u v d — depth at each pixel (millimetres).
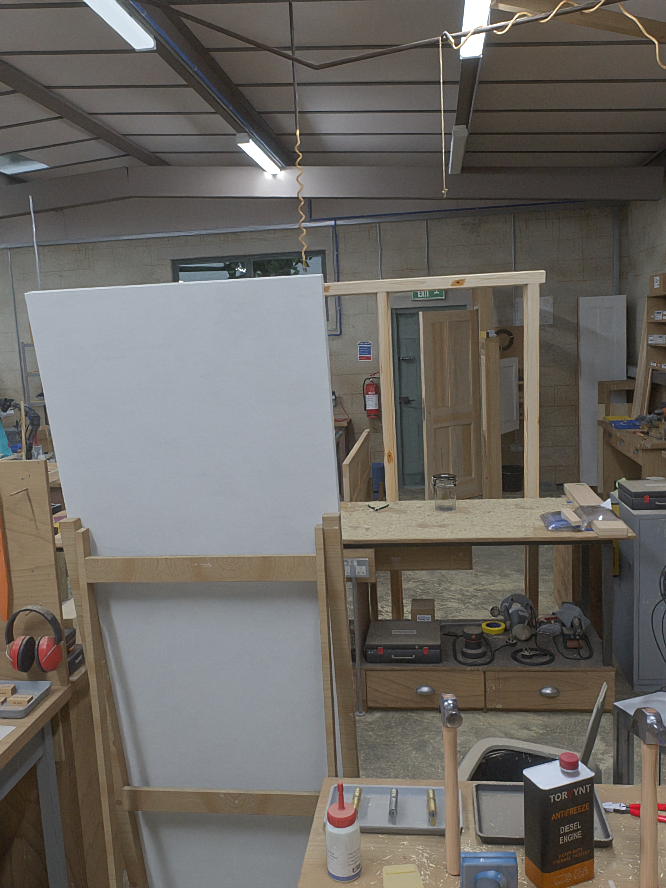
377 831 1499
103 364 2032
